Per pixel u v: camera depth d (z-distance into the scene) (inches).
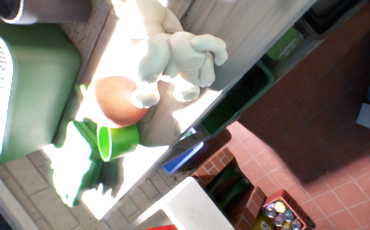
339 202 45.89
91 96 9.32
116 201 17.19
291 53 36.10
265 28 8.44
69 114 16.09
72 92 15.10
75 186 14.30
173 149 27.91
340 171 43.76
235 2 8.61
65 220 32.42
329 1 27.88
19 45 10.47
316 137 43.66
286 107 44.33
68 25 13.15
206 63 8.67
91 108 10.19
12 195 29.19
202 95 10.63
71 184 14.29
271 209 48.41
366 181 42.24
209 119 36.51
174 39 7.09
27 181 31.97
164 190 47.79
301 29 34.47
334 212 47.08
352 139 40.93
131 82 10.44
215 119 37.77
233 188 53.42
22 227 28.46
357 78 37.52
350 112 39.64
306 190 48.26
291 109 44.03
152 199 44.47
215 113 38.89
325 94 40.47
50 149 19.11
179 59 7.24
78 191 14.52
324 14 29.32
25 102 12.68
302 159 46.38
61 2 10.23
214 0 8.94
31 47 10.91
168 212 30.99
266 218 52.12
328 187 45.88
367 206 43.67
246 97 41.84
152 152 13.50
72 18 11.36
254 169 52.34
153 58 6.70
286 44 28.03
